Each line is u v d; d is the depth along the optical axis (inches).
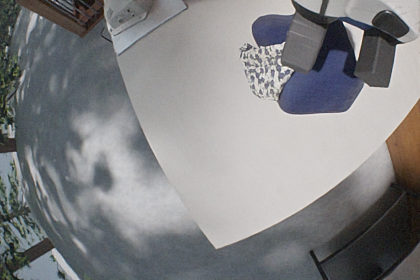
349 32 18.93
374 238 36.69
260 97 17.30
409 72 18.22
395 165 46.18
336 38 11.47
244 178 17.91
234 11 19.48
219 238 17.30
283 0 19.47
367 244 36.64
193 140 18.39
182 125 18.56
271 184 17.76
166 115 18.69
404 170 41.08
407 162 38.75
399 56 18.47
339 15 3.98
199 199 17.82
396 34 3.32
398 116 17.78
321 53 12.53
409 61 18.35
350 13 3.60
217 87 18.78
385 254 35.12
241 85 18.73
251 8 19.46
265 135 18.23
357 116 18.05
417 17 2.62
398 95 18.02
